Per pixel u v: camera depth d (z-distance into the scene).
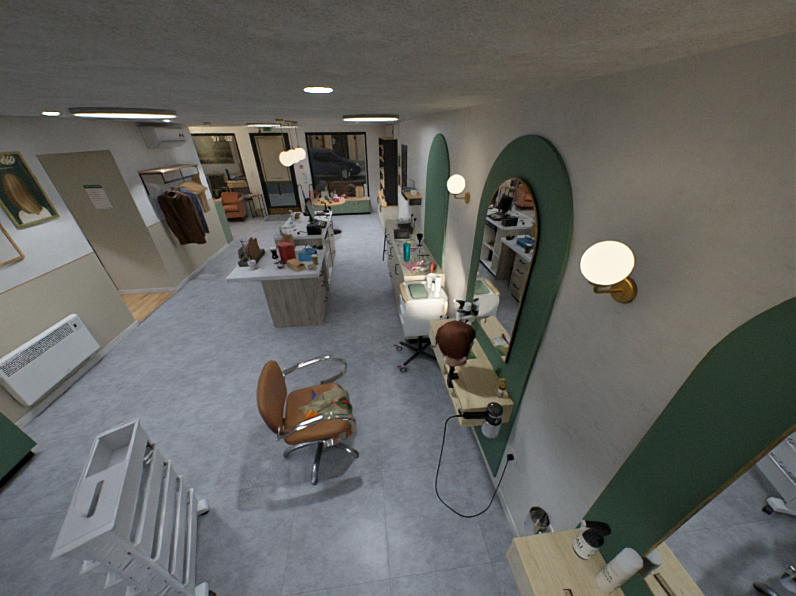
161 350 3.329
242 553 1.715
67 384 2.842
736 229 0.622
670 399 0.785
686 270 0.723
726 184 0.633
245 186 8.623
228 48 0.580
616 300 0.914
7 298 2.429
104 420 2.522
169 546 1.376
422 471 2.116
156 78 0.888
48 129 2.848
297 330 3.639
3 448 2.033
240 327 3.708
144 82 0.956
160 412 2.588
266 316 3.924
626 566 0.858
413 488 2.016
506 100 1.522
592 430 1.076
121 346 3.399
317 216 4.993
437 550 1.718
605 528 0.942
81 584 1.607
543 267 1.271
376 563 1.669
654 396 0.829
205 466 2.164
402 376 2.938
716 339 0.671
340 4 0.386
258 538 1.777
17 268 2.514
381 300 4.267
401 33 0.502
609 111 0.911
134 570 1.180
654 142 0.780
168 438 2.367
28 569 1.666
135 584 1.219
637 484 0.882
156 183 4.289
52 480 2.091
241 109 2.072
